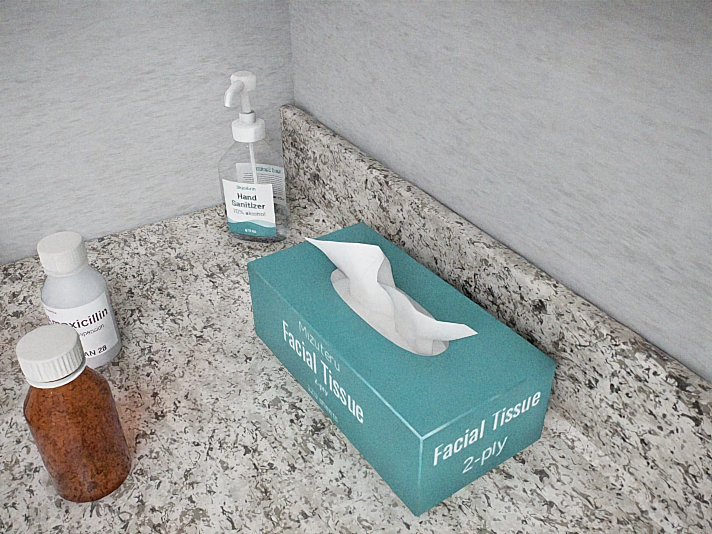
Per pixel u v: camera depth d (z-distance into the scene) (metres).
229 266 0.667
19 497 0.442
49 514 0.431
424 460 0.397
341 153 0.660
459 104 0.518
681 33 0.344
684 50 0.345
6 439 0.484
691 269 0.382
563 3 0.403
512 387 0.418
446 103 0.531
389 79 0.591
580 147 0.426
